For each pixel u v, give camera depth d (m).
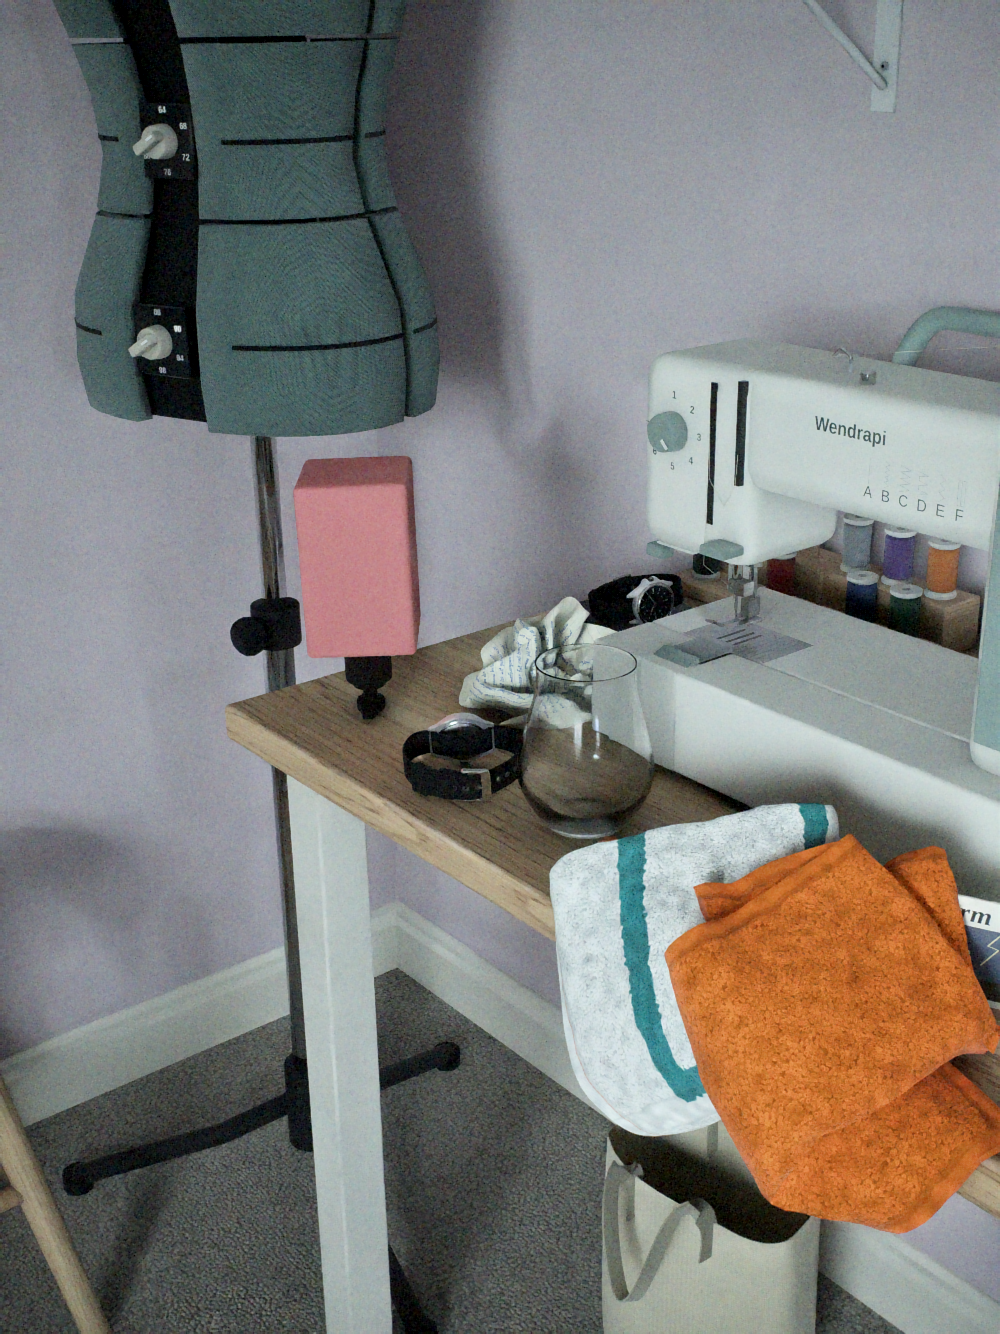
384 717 1.192
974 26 1.224
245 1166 1.871
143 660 1.882
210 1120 1.950
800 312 1.425
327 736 1.162
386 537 1.116
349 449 1.979
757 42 1.389
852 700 1.012
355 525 1.113
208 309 1.342
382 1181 1.383
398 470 1.134
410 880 2.201
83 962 1.947
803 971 0.781
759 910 0.809
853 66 1.318
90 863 1.914
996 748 0.899
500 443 1.808
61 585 1.790
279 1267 1.719
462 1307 1.662
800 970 0.782
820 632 1.122
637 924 0.853
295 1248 1.745
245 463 1.893
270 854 2.080
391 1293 1.633
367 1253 1.397
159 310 1.363
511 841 1.011
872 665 1.065
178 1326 1.643
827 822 0.870
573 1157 1.877
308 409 1.356
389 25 1.333
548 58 1.596
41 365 1.704
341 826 1.243
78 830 1.892
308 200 1.327
